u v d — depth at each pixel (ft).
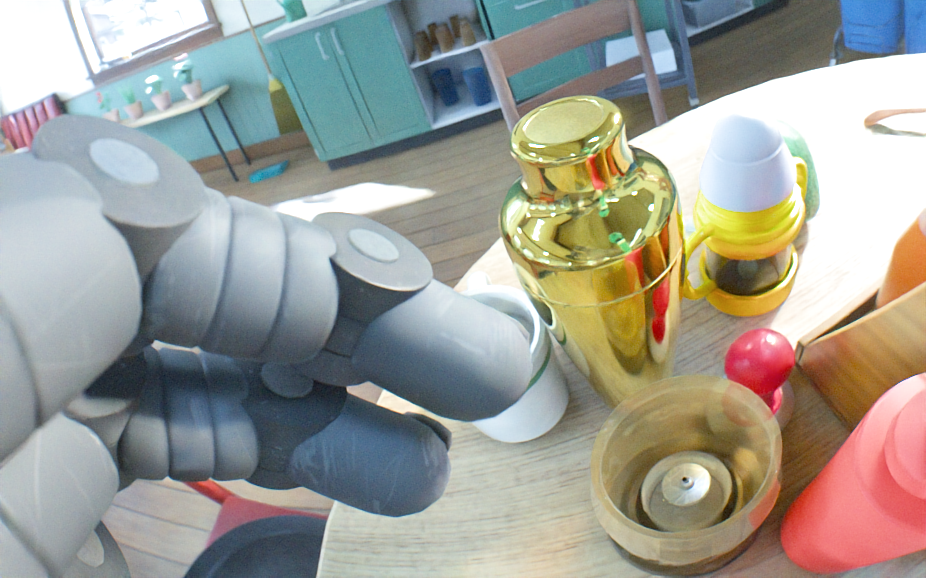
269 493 1.608
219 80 8.482
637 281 0.462
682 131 1.643
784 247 0.691
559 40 3.137
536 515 0.436
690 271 0.968
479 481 0.537
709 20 7.844
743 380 0.448
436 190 5.949
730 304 0.770
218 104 8.313
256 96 8.659
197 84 7.790
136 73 8.125
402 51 7.100
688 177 1.357
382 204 5.911
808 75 1.637
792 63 5.946
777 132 0.716
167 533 0.953
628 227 0.472
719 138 0.763
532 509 0.452
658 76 5.821
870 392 0.333
